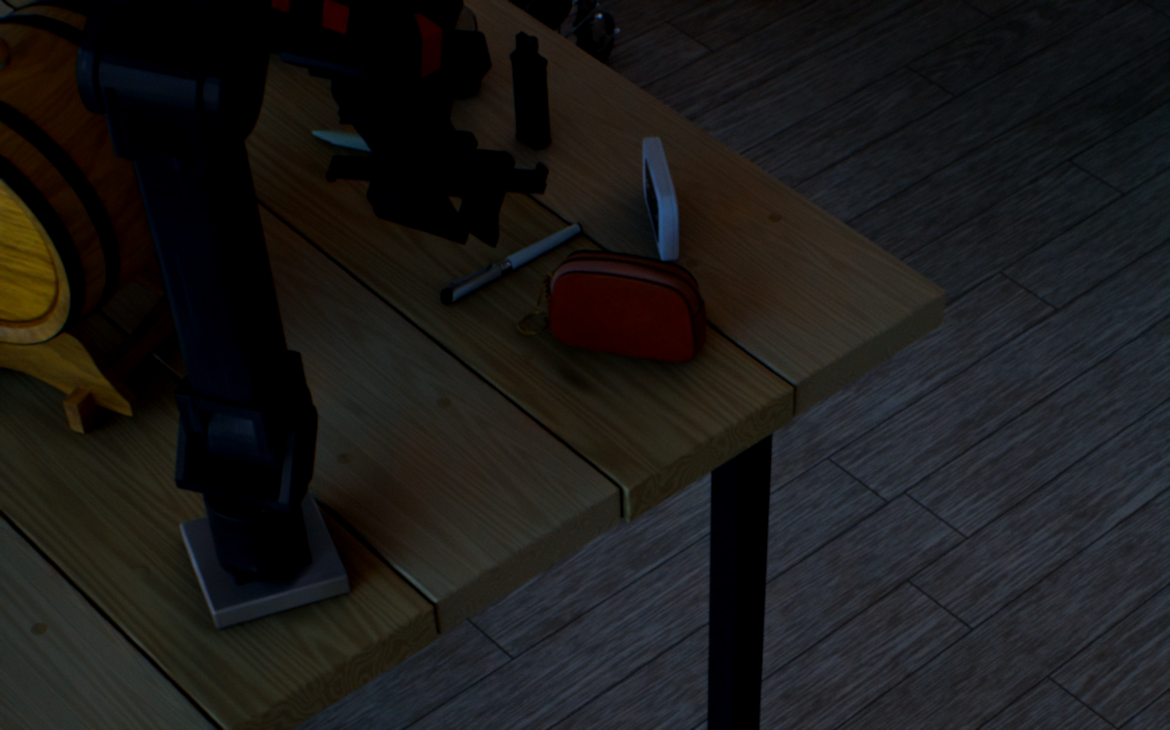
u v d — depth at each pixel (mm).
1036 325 2839
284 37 1282
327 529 1500
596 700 2396
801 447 2671
